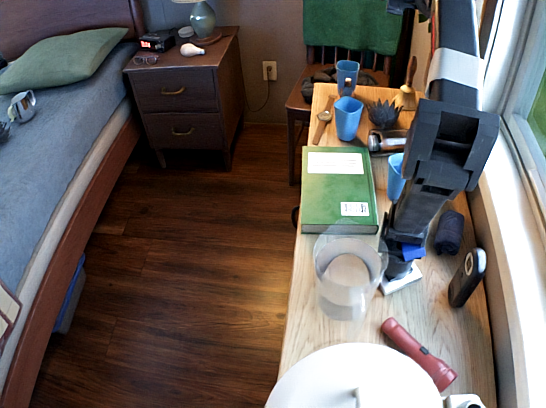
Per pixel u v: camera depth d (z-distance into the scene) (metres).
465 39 0.380
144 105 1.684
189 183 1.939
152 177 1.977
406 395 0.369
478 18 0.660
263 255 1.660
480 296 0.715
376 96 1.146
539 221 0.629
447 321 0.686
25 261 1.102
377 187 0.906
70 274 1.355
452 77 0.367
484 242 0.777
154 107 1.689
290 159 1.784
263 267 1.623
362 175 0.883
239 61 1.884
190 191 1.904
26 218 1.104
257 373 1.335
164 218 1.799
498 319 0.660
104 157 1.597
